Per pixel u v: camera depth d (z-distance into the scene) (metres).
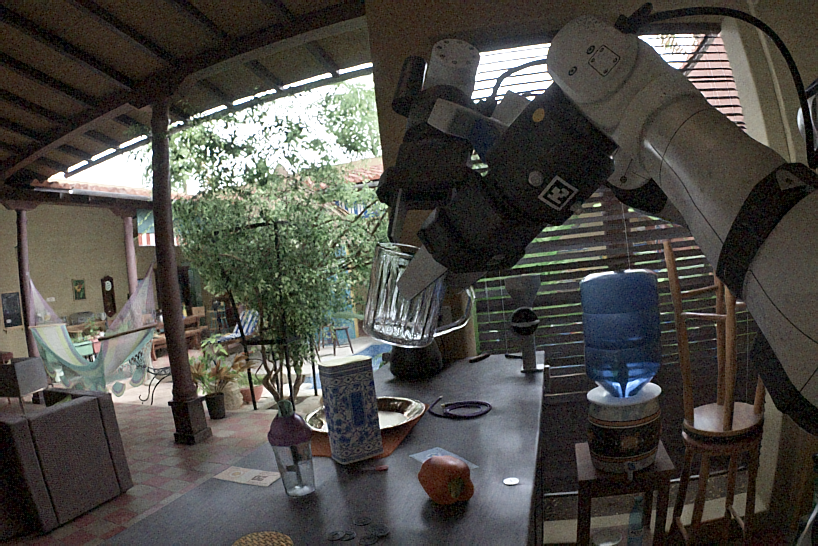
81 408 2.629
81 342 6.646
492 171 0.382
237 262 5.131
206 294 15.593
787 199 0.164
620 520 1.893
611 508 2.336
